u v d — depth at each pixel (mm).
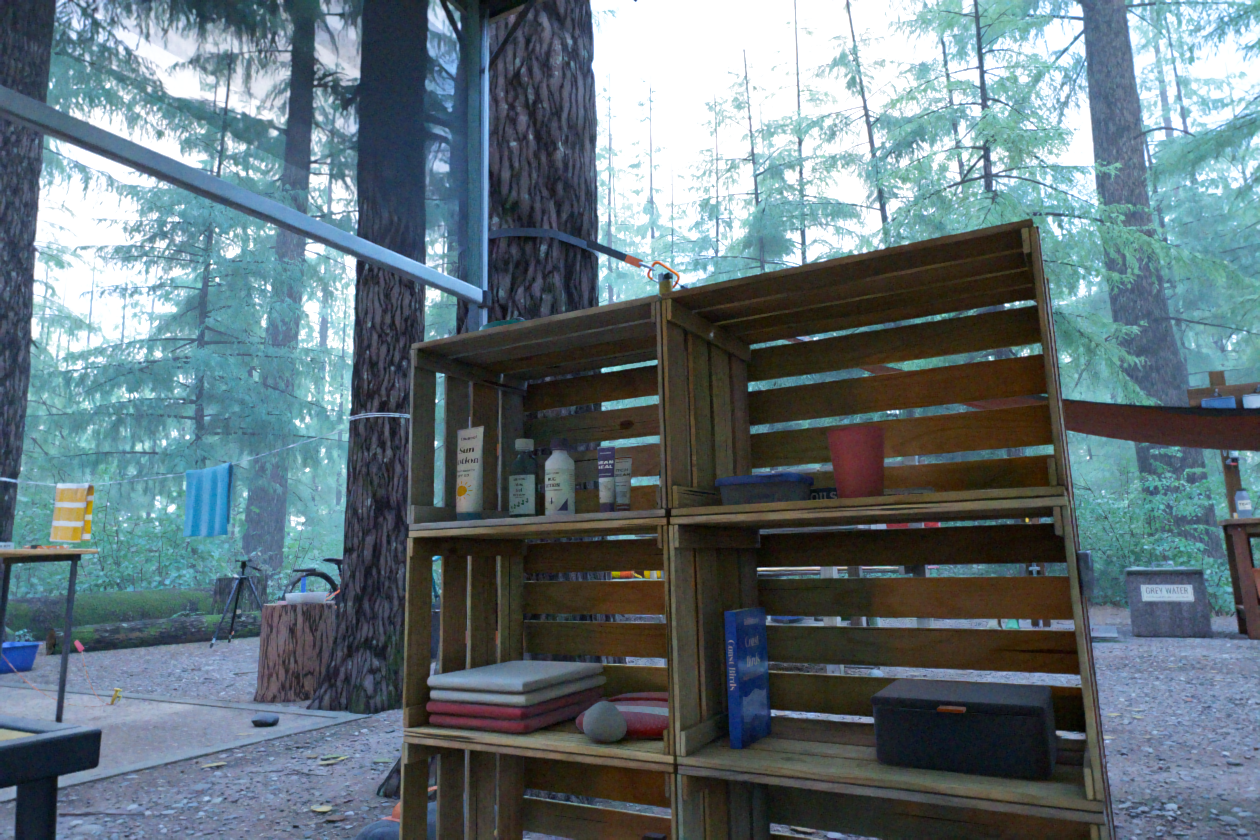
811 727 1257
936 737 991
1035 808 884
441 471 16651
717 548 1277
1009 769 948
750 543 1370
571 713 1356
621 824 1467
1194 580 5672
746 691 1159
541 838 1835
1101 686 3705
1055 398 930
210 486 4496
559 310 2374
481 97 1947
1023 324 1254
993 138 9566
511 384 1666
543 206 2405
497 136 2445
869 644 1300
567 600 1589
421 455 1430
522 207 2402
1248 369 16666
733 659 1146
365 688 3476
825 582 1348
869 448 1086
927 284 1166
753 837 1274
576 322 1307
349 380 37426
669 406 1175
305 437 13466
